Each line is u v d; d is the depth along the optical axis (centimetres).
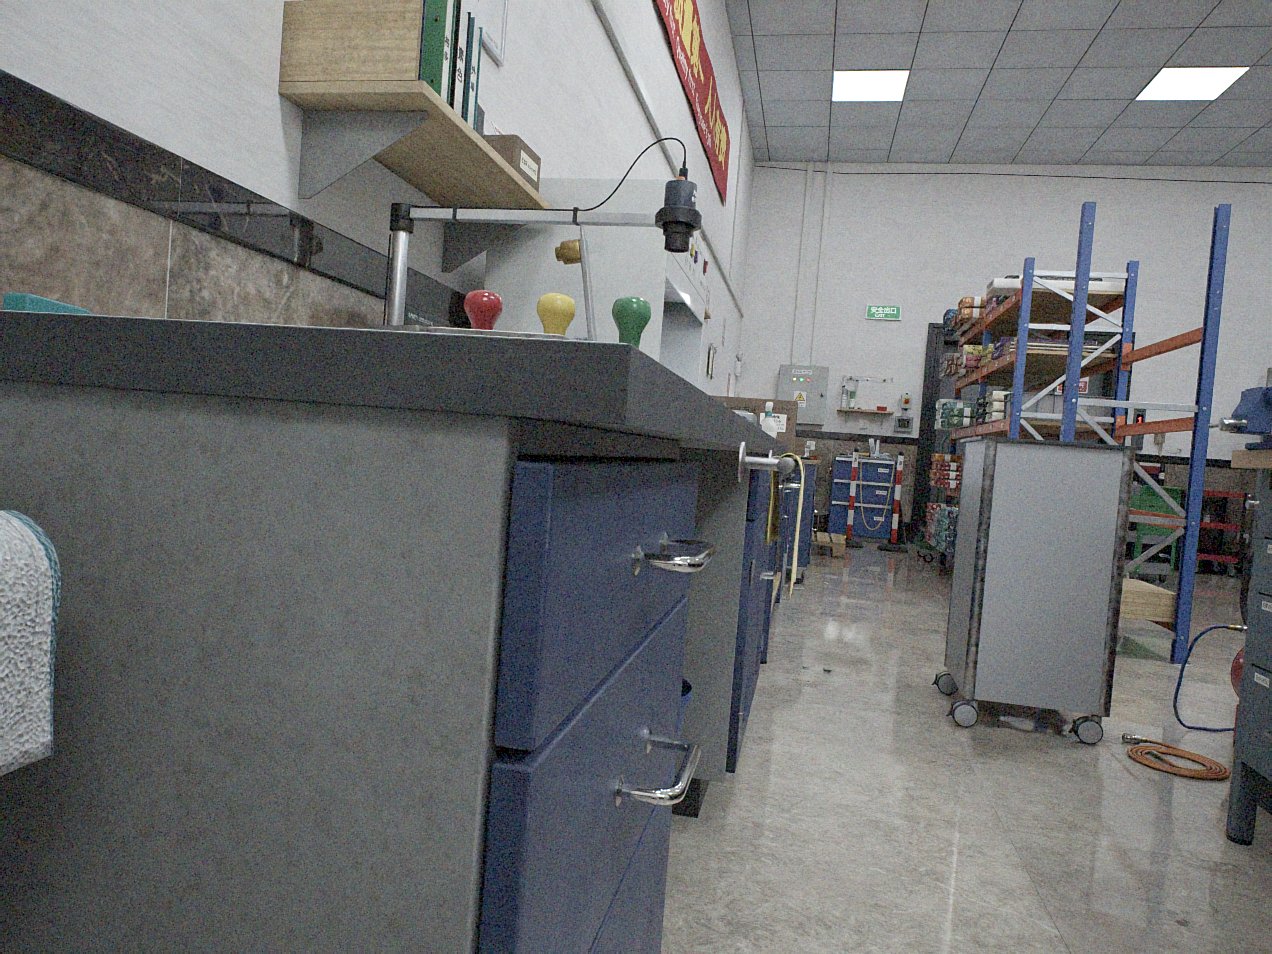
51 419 39.1
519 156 179.4
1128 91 694.9
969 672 260.8
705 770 179.7
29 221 91.9
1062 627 255.6
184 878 38.1
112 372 37.3
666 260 193.9
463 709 35.4
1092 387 887.3
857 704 278.6
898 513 803.7
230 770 37.6
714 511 178.5
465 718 35.3
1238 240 835.8
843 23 622.3
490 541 35.0
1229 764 246.4
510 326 201.3
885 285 901.7
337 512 36.3
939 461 683.1
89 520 38.8
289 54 133.3
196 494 37.7
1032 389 676.1
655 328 194.5
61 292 96.5
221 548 37.5
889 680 313.2
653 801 52.3
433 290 185.8
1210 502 842.6
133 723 38.5
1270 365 832.1
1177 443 849.4
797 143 864.9
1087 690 254.4
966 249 885.3
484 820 36.0
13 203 90.0
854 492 814.4
